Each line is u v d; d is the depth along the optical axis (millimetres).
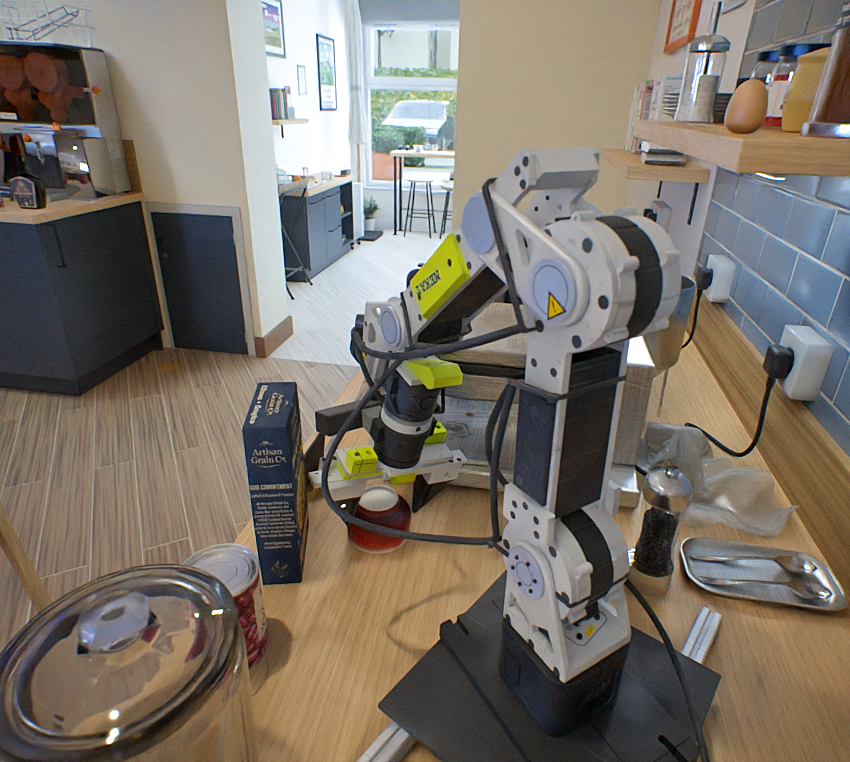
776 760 502
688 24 1803
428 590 661
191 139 2983
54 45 2573
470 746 476
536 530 433
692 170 1444
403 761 490
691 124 954
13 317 2751
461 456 745
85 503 2181
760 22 1191
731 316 1177
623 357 412
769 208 1038
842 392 745
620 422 802
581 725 484
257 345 3405
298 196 4542
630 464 827
